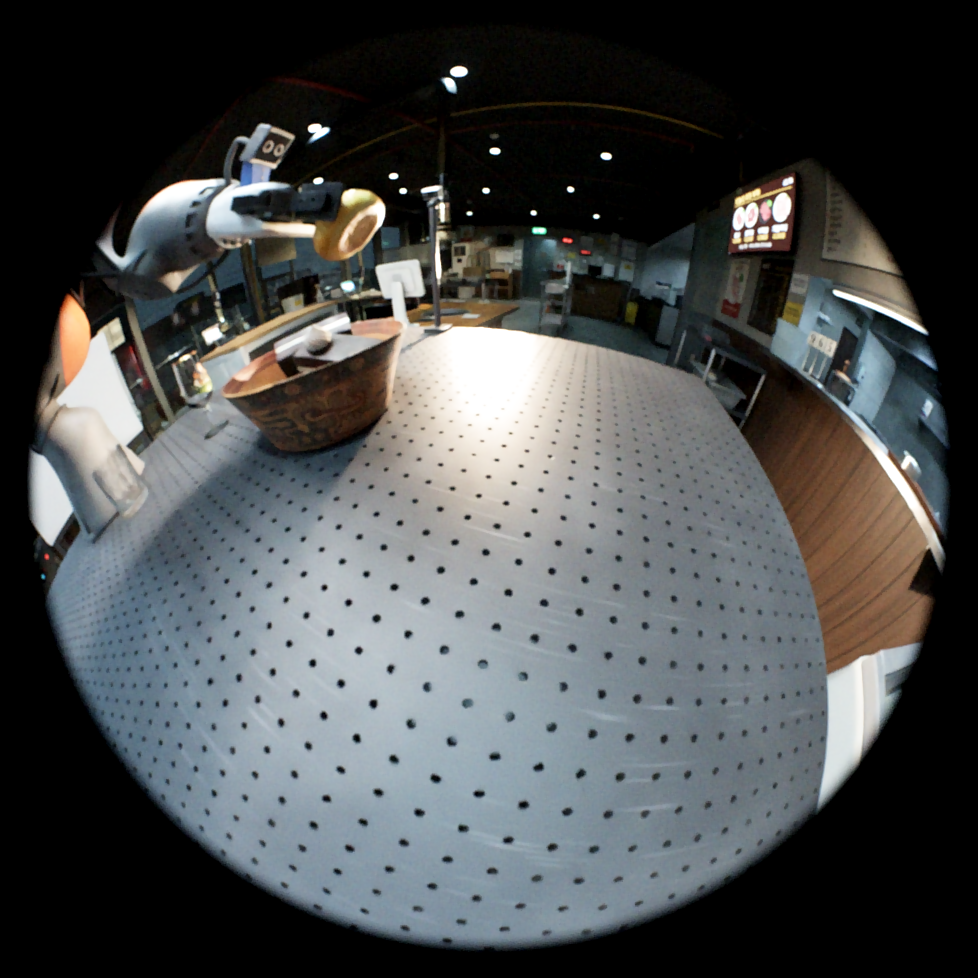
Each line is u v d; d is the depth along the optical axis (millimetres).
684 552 191
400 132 1112
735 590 159
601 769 88
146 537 163
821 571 507
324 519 212
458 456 274
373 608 161
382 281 1206
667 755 85
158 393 1547
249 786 50
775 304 851
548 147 1533
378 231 3945
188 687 81
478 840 59
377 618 162
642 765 84
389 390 326
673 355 3183
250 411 207
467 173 2489
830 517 519
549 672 135
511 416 332
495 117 991
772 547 183
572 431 312
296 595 160
